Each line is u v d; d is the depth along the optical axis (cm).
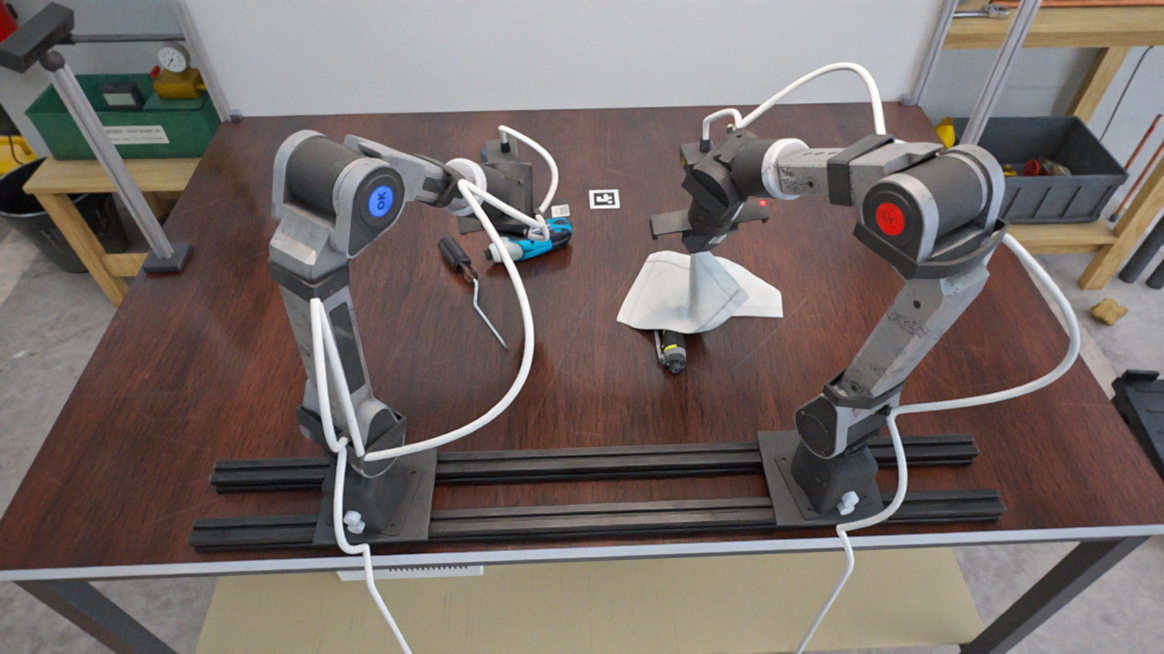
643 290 113.0
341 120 146.9
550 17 135.4
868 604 133.8
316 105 146.8
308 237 59.4
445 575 136.9
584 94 147.4
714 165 75.6
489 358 104.6
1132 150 242.3
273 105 146.4
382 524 81.3
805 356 104.8
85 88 195.5
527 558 86.5
